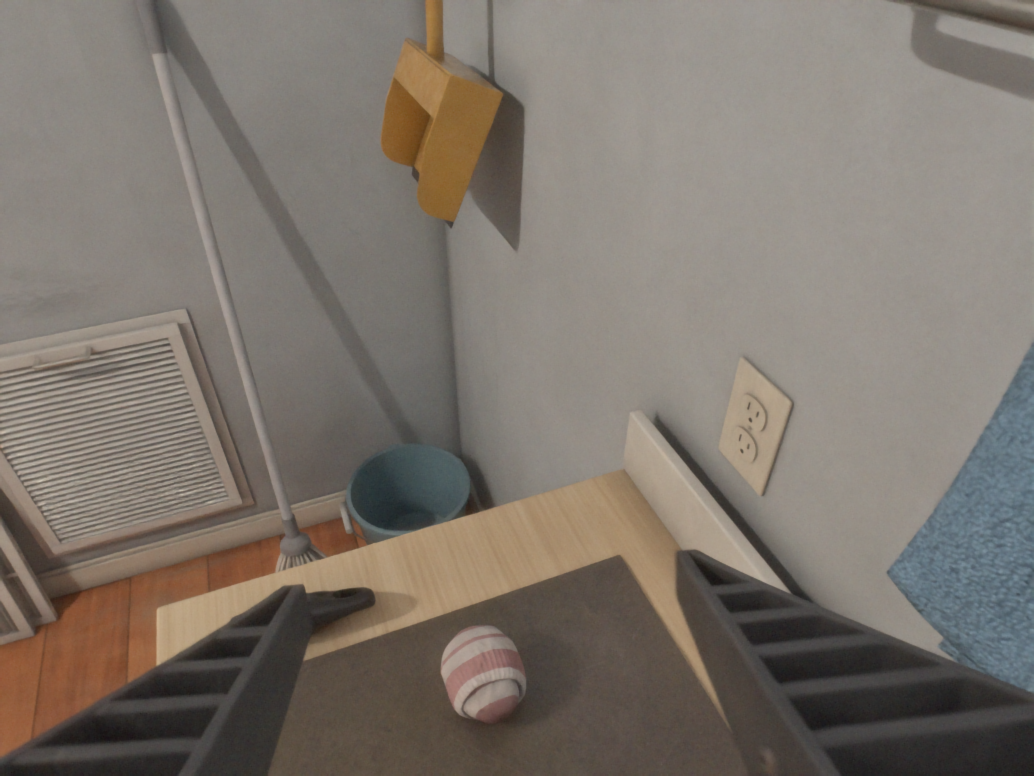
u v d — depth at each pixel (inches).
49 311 52.39
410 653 25.44
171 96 45.22
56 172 47.16
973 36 14.21
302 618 5.02
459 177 38.27
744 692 3.82
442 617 26.63
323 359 64.21
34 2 41.32
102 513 64.28
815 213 19.67
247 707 3.87
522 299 45.75
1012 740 3.12
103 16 43.07
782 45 19.30
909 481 18.68
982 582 11.69
